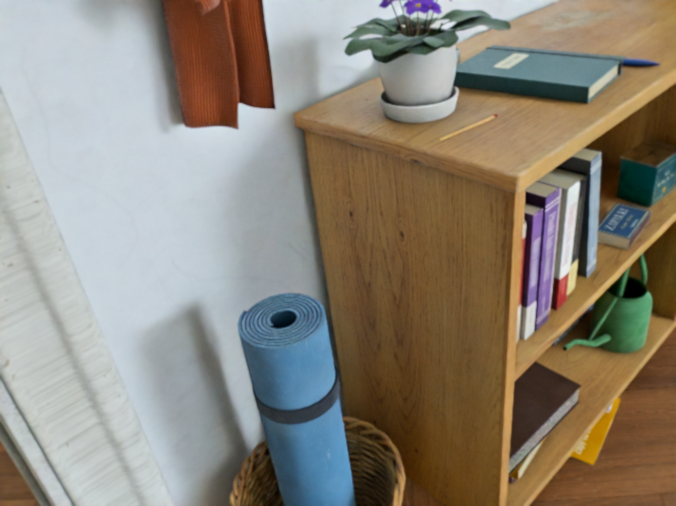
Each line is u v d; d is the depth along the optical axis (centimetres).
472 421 90.2
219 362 94.4
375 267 90.4
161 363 86.7
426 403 97.0
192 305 87.1
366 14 91.9
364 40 72.8
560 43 99.1
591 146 132.8
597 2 119.4
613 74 82.1
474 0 108.5
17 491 135.3
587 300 95.7
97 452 82.0
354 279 95.9
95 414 79.5
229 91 70.1
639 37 97.3
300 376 74.9
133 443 83.9
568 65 82.7
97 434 81.0
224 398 97.8
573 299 96.3
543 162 65.0
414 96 75.6
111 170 72.1
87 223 72.2
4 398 69.9
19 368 70.5
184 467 96.6
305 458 82.7
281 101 86.2
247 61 74.3
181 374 89.9
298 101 88.3
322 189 91.2
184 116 72.5
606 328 129.1
